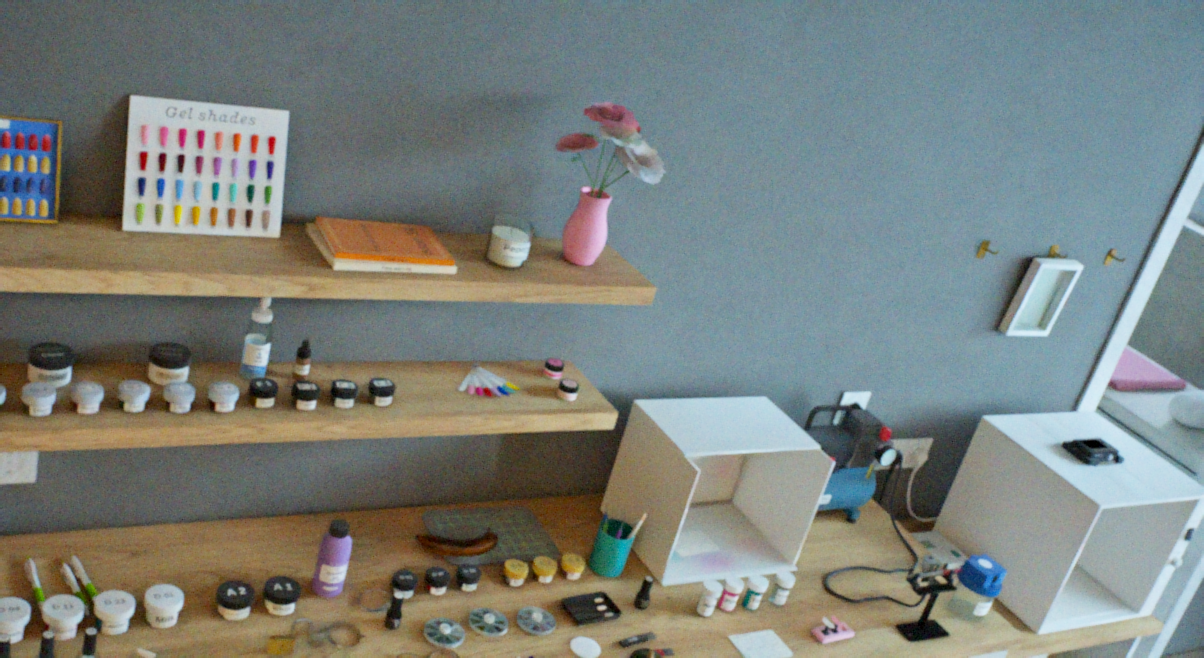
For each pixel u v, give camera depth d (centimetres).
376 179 215.8
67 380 199.4
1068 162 297.4
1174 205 322.6
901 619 261.0
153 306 207.8
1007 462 306.1
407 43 206.9
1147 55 292.7
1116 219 316.1
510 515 257.5
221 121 197.2
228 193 200.0
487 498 261.9
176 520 229.3
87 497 218.7
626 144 213.8
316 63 201.3
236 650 203.0
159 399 202.7
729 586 244.4
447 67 212.2
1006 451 306.4
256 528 232.6
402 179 218.1
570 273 224.7
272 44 196.6
